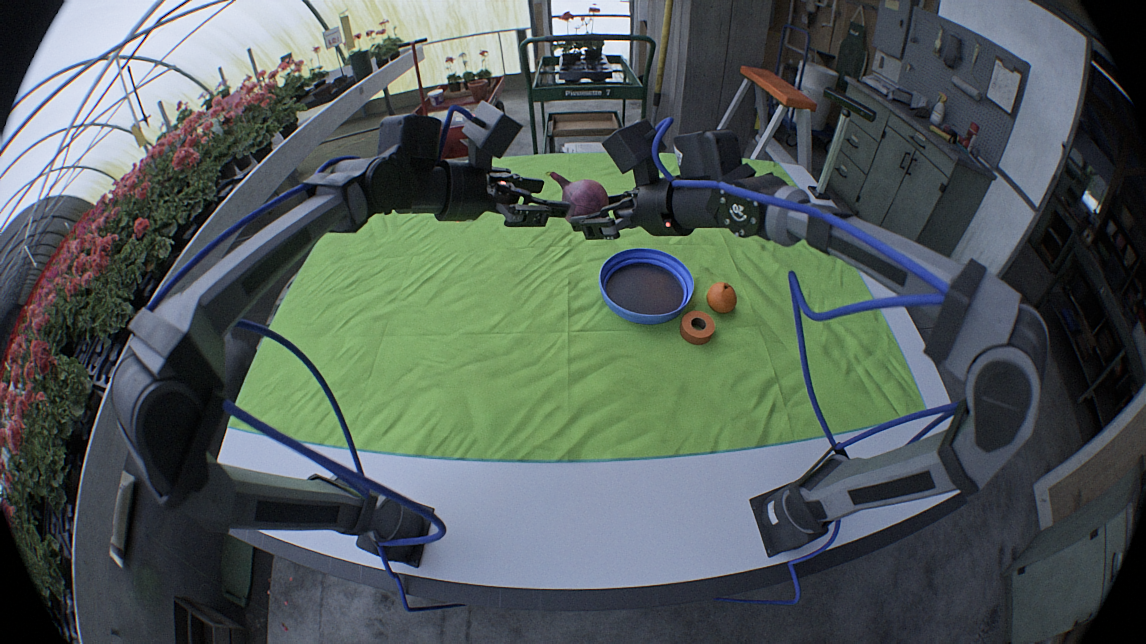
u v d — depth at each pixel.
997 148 0.949
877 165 1.730
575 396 0.584
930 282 0.149
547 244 0.816
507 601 0.395
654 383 0.592
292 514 0.226
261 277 0.197
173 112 2.592
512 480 0.502
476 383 0.603
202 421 0.135
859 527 0.404
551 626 0.880
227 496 0.160
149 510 0.882
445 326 0.681
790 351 0.616
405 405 0.578
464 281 0.754
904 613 0.687
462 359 0.634
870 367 0.580
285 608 0.808
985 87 0.865
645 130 0.408
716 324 0.662
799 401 0.553
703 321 0.642
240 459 0.494
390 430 0.549
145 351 0.116
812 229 0.252
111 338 0.556
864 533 0.396
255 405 0.569
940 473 0.171
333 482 0.336
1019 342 0.102
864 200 1.933
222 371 0.159
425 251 0.824
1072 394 0.927
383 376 0.614
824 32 2.379
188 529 0.899
